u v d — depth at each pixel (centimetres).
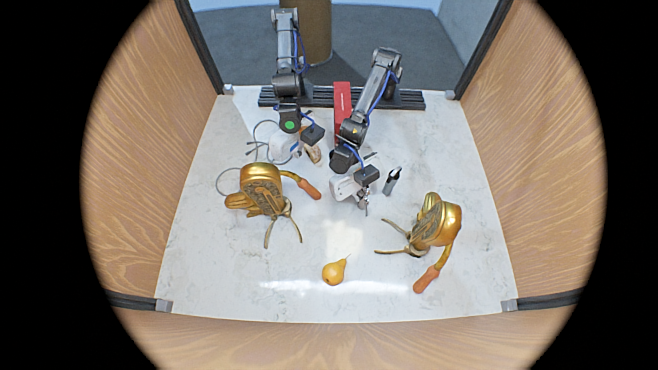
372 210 85.6
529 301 62.5
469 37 264.3
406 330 47.6
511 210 78.9
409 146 100.4
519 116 74.7
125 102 56.2
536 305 59.3
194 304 67.6
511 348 22.4
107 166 51.4
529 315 49.2
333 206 85.7
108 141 51.3
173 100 78.3
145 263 65.0
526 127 71.6
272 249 77.4
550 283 59.0
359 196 78.0
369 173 66.5
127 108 57.2
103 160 49.9
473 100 103.3
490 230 83.4
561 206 57.7
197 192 86.1
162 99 72.3
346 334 44.4
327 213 84.3
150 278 66.7
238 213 82.9
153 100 67.9
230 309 67.8
